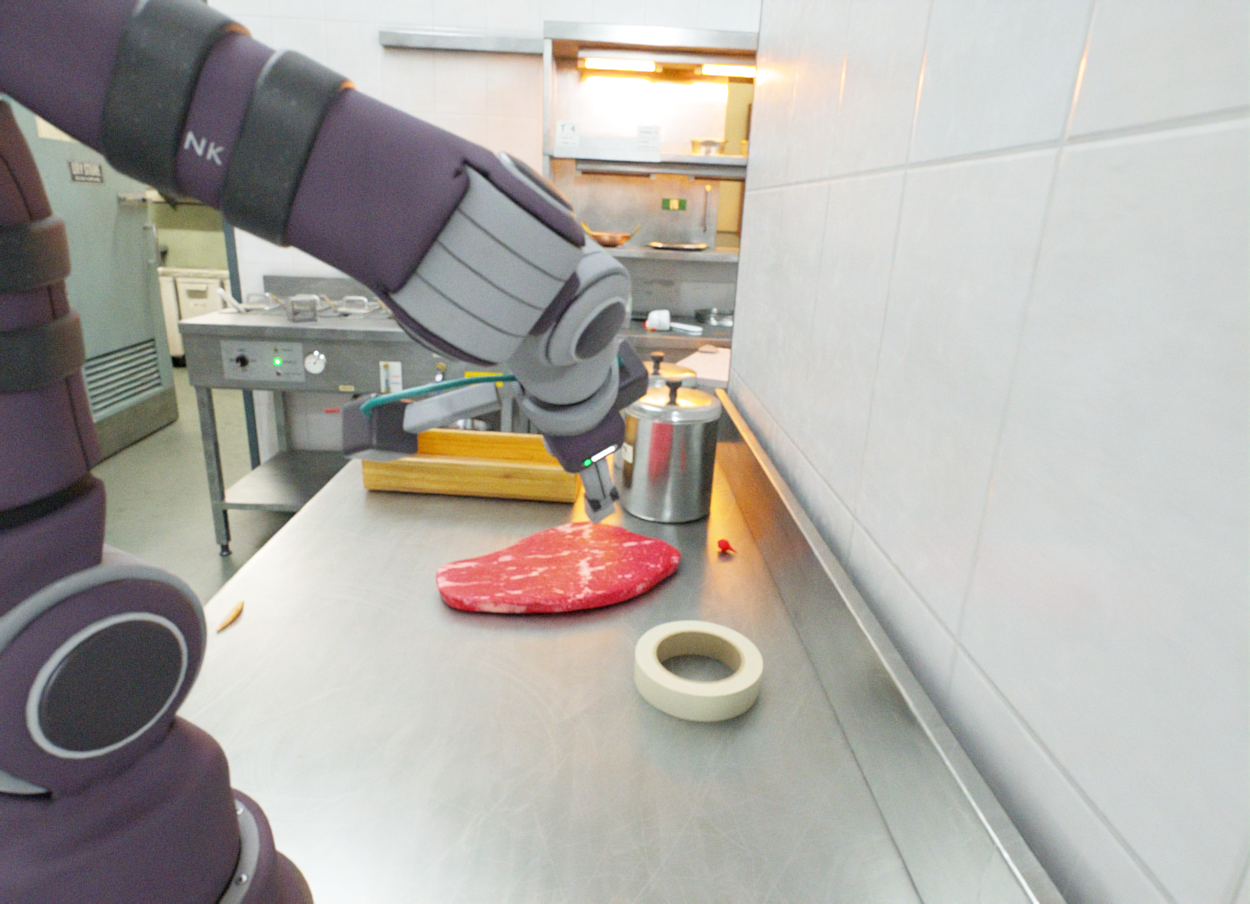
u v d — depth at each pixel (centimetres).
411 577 79.0
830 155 75.3
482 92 273.7
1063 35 37.3
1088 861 33.5
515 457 114.3
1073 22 36.6
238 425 408.7
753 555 88.1
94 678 20.5
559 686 62.1
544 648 67.4
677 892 43.6
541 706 59.5
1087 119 35.2
